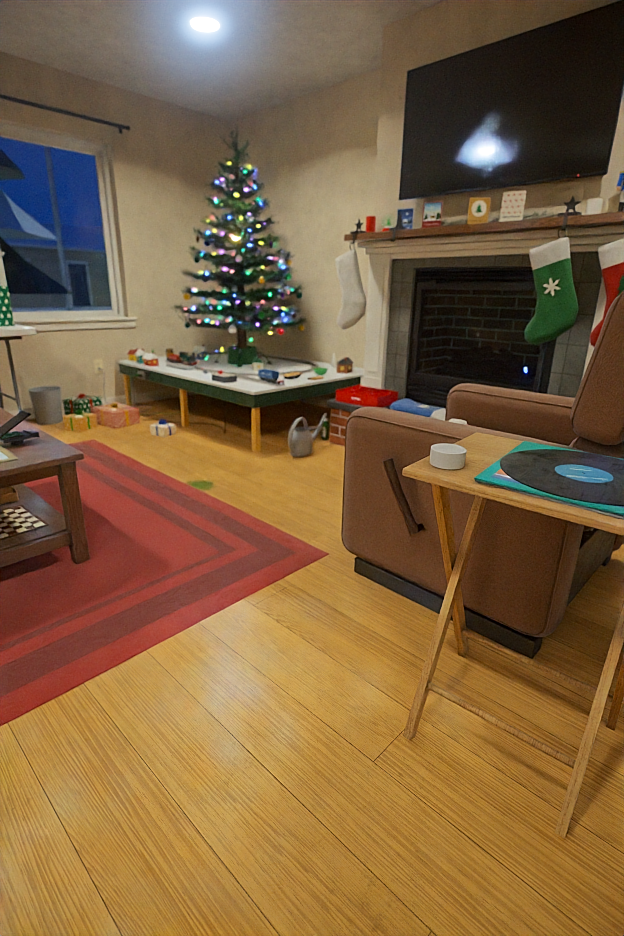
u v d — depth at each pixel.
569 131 2.273
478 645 1.471
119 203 3.986
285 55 3.223
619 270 2.103
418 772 1.079
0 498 2.027
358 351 4.068
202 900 0.847
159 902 0.843
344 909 0.838
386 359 3.341
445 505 1.046
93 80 3.647
